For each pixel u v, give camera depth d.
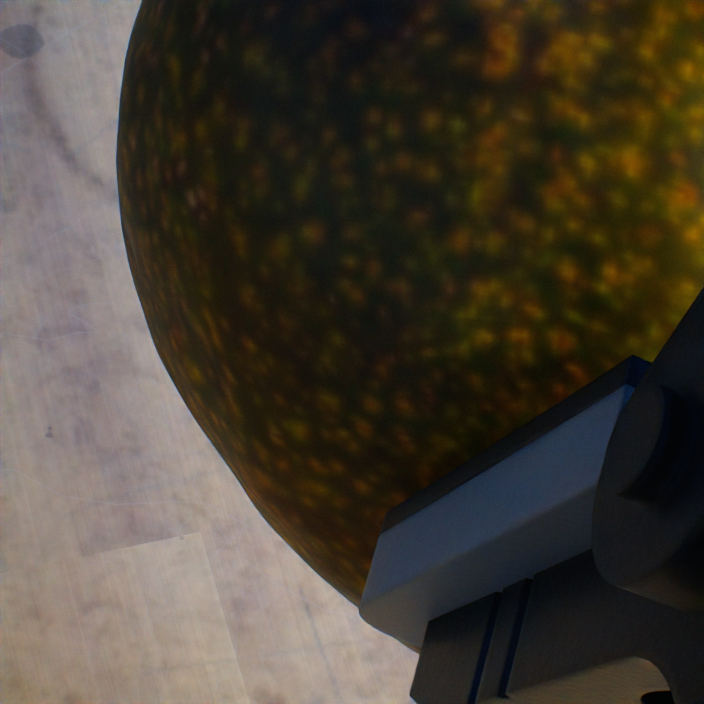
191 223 0.110
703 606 0.067
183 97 0.109
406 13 0.099
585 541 0.084
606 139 0.098
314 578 0.248
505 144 0.099
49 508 0.242
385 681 0.243
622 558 0.069
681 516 0.065
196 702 0.235
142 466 0.249
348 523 0.116
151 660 0.236
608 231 0.099
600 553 0.071
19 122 0.270
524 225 0.099
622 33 0.097
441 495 0.098
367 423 0.108
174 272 0.114
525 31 0.098
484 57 0.098
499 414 0.105
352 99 0.101
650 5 0.098
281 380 0.110
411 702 0.243
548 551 0.087
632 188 0.098
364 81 0.100
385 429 0.108
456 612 0.100
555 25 0.098
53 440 0.247
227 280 0.109
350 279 0.104
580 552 0.086
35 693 0.229
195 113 0.108
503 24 0.098
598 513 0.073
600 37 0.097
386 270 0.103
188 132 0.108
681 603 0.067
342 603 0.247
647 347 0.101
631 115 0.098
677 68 0.098
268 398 0.112
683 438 0.067
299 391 0.110
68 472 0.245
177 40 0.109
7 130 0.269
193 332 0.115
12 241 0.260
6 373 0.250
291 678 0.240
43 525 0.241
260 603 0.244
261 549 0.248
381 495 0.112
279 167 0.104
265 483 0.119
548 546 0.086
